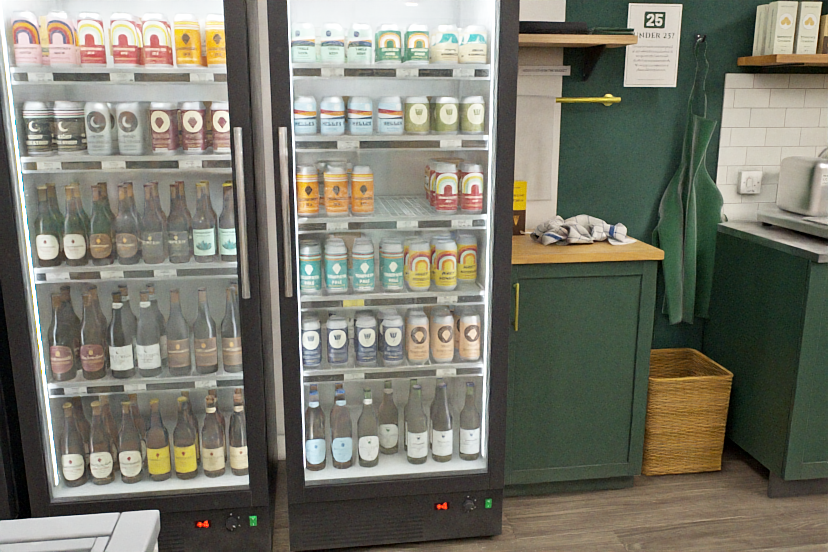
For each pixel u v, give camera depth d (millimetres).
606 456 2652
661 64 2829
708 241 2991
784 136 2958
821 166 2666
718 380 2768
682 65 2845
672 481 2798
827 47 2710
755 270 2724
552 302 2488
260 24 2602
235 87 1964
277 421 2946
